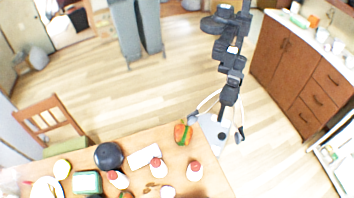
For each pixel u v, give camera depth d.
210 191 0.559
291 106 1.381
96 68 2.119
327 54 0.873
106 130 1.514
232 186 1.167
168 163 0.636
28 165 0.583
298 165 1.209
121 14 1.485
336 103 0.887
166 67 2.063
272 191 1.100
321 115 1.049
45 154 0.894
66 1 3.850
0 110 0.798
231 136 1.452
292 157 1.267
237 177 1.211
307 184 1.082
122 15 1.498
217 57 0.576
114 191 0.557
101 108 1.684
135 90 1.833
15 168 0.559
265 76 1.642
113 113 1.641
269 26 1.344
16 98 1.824
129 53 1.880
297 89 1.259
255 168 1.245
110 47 2.434
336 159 0.914
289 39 1.178
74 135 1.469
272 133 1.442
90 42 2.603
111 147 0.584
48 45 2.360
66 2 3.759
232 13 0.685
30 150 1.057
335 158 0.923
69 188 0.544
